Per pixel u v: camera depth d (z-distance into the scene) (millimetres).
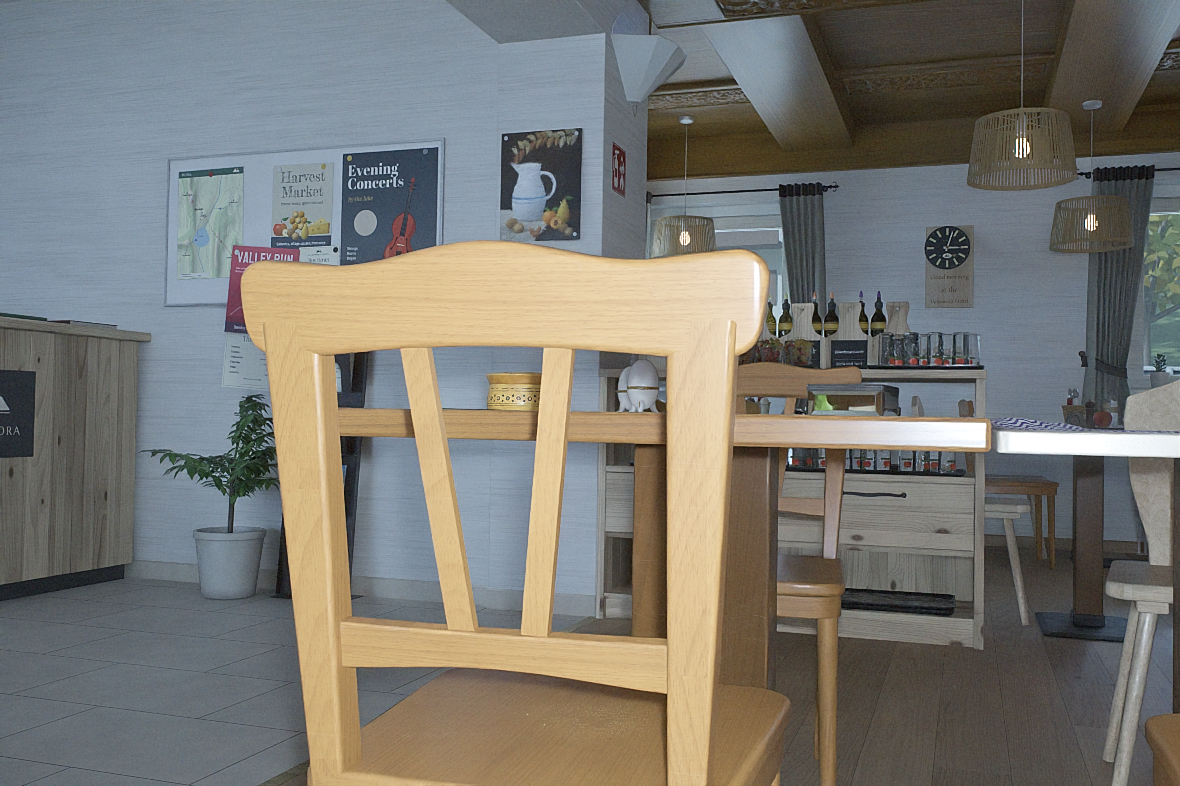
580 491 4183
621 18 4393
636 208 4615
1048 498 5760
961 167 6925
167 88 4936
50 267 5127
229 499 4466
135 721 2648
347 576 925
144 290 4945
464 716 1092
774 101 6111
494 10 3990
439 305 838
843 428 1103
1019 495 6759
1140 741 2628
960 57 5755
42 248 5146
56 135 5138
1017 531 6757
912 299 7000
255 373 4733
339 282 862
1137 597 2088
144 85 4978
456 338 838
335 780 916
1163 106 6531
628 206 4506
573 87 4240
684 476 811
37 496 4379
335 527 905
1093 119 6358
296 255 4667
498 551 4287
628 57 4328
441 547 877
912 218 7014
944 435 1071
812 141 6971
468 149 4435
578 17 4045
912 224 7013
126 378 4839
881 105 6652
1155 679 3277
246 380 4747
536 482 847
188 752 2415
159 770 2291
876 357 4113
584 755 973
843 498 3828
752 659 1943
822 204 7110
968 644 3707
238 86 4810
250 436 4562
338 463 910
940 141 6943
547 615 862
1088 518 4050
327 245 4623
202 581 4388
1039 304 6752
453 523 871
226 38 4838
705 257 790
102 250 5030
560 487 844
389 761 946
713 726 845
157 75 4956
